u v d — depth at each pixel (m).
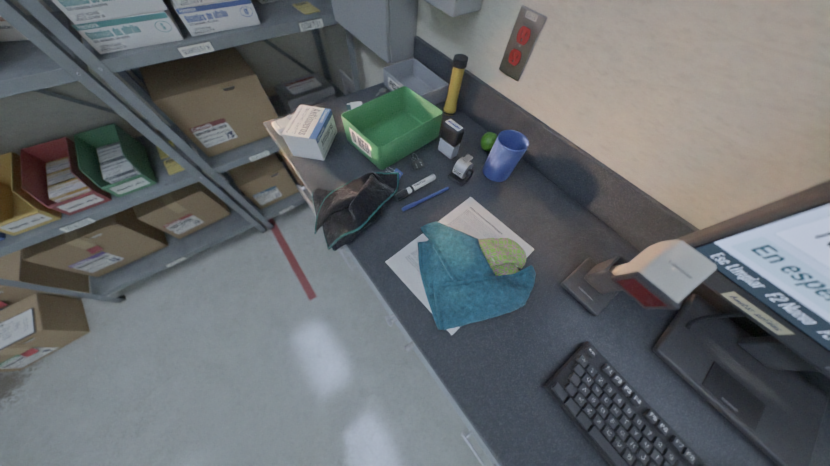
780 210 0.268
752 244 0.297
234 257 1.372
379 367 1.153
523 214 0.535
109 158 0.899
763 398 0.369
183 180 0.959
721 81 0.320
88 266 1.085
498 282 0.421
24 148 0.831
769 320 0.323
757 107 0.309
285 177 1.340
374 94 0.718
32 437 0.946
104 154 0.907
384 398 1.093
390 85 0.714
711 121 0.345
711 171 0.372
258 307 1.248
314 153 0.554
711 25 0.304
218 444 0.976
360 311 1.274
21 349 0.984
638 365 0.397
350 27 0.786
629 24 0.359
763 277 0.305
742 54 0.297
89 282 1.249
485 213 0.529
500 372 0.378
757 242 0.293
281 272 1.348
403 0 0.617
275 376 1.105
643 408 0.356
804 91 0.278
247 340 1.170
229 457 0.960
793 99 0.286
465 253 0.440
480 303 0.406
